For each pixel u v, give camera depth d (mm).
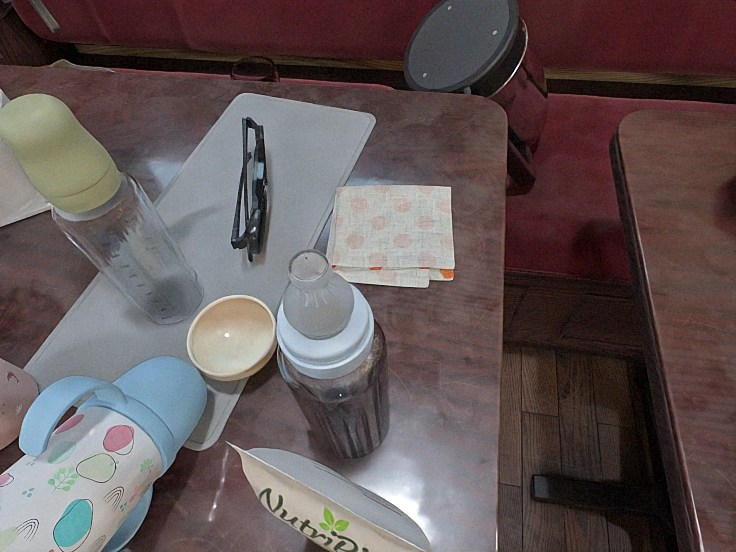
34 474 238
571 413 971
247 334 382
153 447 282
